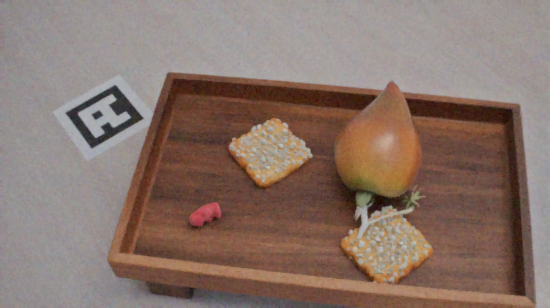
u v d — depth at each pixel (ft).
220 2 2.297
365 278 1.533
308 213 1.641
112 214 1.795
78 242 1.745
